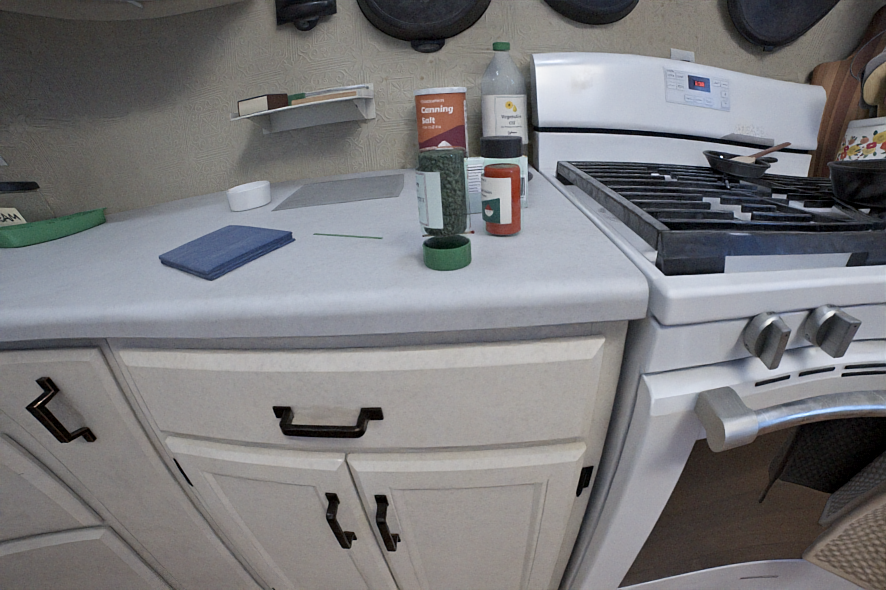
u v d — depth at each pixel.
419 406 0.394
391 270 0.379
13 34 0.732
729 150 0.787
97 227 0.758
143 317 0.339
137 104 0.795
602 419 0.435
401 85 0.827
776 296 0.315
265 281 0.373
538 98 0.757
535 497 0.473
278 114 0.836
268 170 0.898
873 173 0.432
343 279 0.367
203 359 0.378
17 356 0.385
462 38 0.783
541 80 0.744
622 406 0.419
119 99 0.786
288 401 0.392
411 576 0.566
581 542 0.549
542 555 0.539
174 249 0.458
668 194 0.493
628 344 0.403
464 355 0.376
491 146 0.402
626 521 0.437
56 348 0.386
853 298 0.319
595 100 0.756
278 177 0.907
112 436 0.443
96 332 0.346
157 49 0.743
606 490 0.463
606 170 0.643
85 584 0.634
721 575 0.562
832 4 0.690
